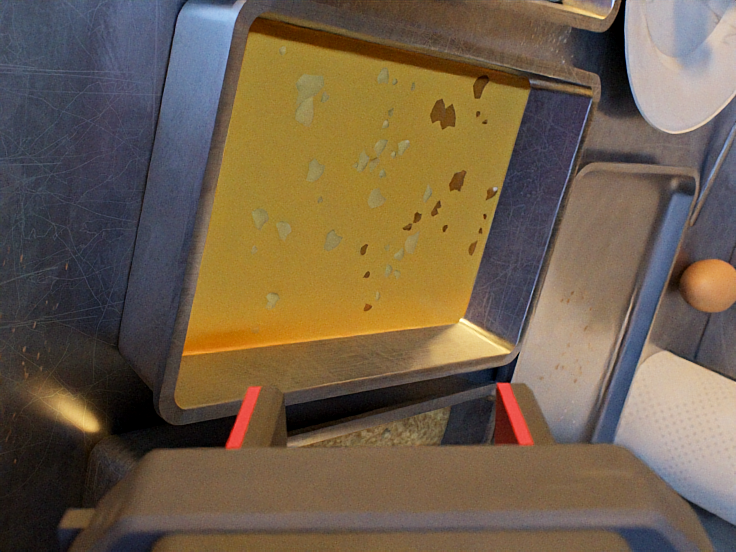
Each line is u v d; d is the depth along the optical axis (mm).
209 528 158
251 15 303
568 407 678
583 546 153
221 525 158
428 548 153
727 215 770
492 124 478
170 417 342
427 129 443
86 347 360
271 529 158
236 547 155
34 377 348
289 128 381
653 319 688
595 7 456
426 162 451
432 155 453
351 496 163
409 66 418
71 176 329
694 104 615
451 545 154
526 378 616
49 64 308
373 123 415
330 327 445
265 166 379
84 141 327
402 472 170
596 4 456
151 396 393
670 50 592
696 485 709
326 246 421
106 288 357
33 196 321
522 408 223
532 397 232
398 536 156
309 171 397
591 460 172
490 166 490
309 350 426
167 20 333
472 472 170
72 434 370
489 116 474
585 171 540
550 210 487
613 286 658
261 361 401
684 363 756
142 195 353
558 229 492
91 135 329
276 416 226
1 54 296
